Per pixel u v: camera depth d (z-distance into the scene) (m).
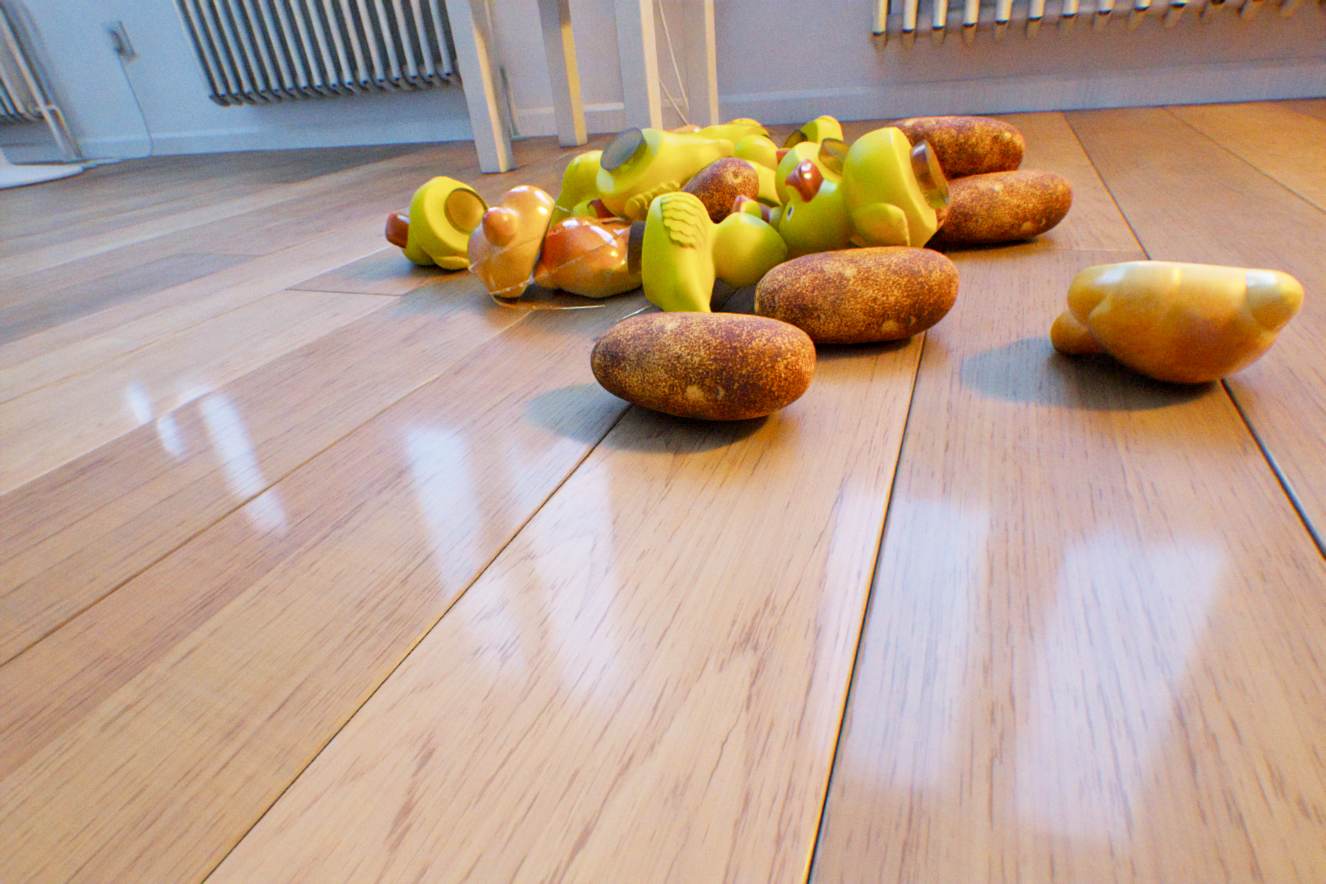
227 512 0.344
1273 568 0.248
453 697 0.232
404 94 1.794
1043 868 0.169
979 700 0.212
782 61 1.427
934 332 0.455
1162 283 0.335
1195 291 0.331
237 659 0.256
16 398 0.502
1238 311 0.326
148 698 0.243
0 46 2.142
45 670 0.260
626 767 0.204
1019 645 0.229
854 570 0.267
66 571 0.313
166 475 0.382
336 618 0.270
